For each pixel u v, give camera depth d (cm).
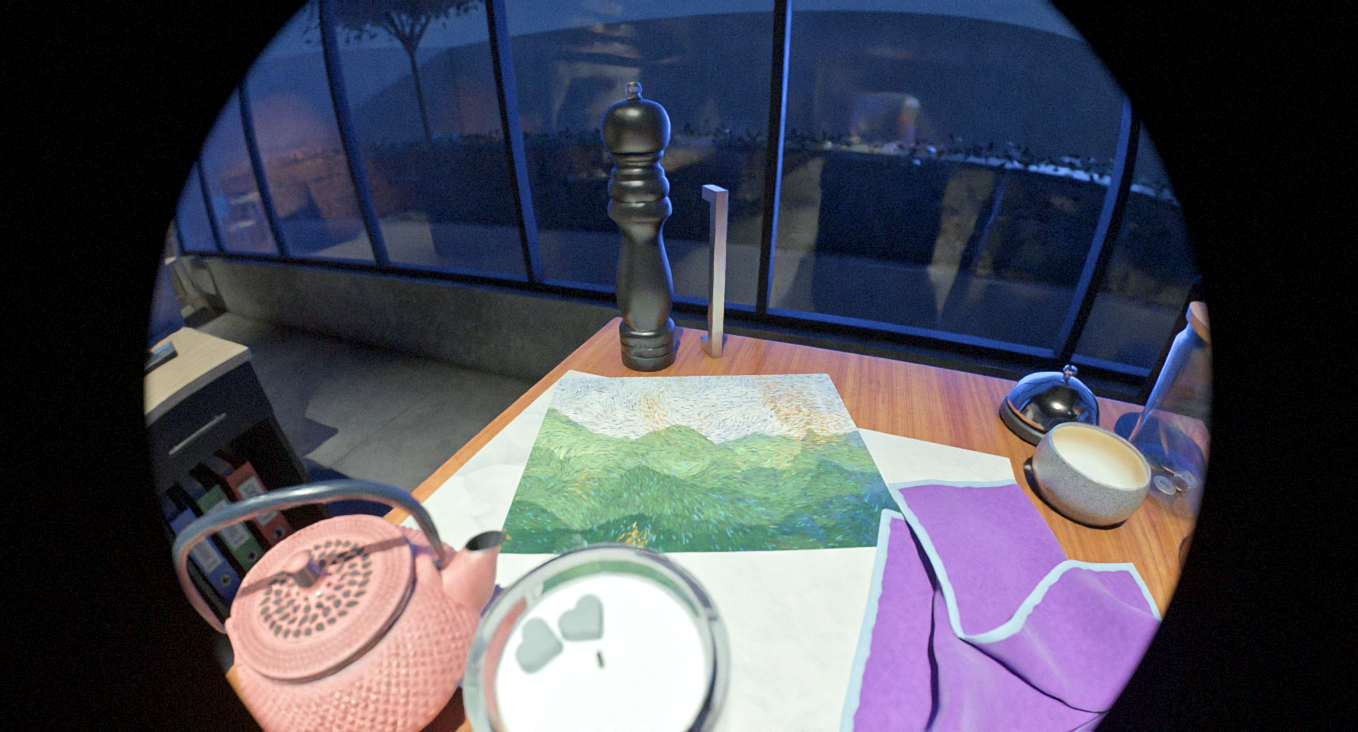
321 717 15.7
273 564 19.7
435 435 193.3
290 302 281.3
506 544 30.2
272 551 20.4
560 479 35.3
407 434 194.0
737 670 23.2
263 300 295.1
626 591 18.2
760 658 23.7
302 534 21.4
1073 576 25.2
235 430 103.5
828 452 37.3
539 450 38.2
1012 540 28.7
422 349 250.1
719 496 33.5
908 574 27.5
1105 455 32.9
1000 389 44.7
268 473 138.5
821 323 167.0
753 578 27.9
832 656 23.6
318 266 258.7
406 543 21.2
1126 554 27.2
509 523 31.7
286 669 15.6
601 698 14.7
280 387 228.6
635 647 16.3
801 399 43.8
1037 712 19.8
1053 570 26.2
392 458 180.9
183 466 90.8
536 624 16.2
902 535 30.0
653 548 29.8
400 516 32.2
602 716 14.2
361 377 235.2
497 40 154.3
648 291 43.9
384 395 220.1
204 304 345.0
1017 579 26.2
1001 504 31.6
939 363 151.5
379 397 218.7
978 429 39.4
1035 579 26.2
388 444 188.3
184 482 109.1
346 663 16.5
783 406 42.8
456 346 237.8
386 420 202.7
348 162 209.4
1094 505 28.1
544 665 15.5
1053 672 20.3
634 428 40.4
